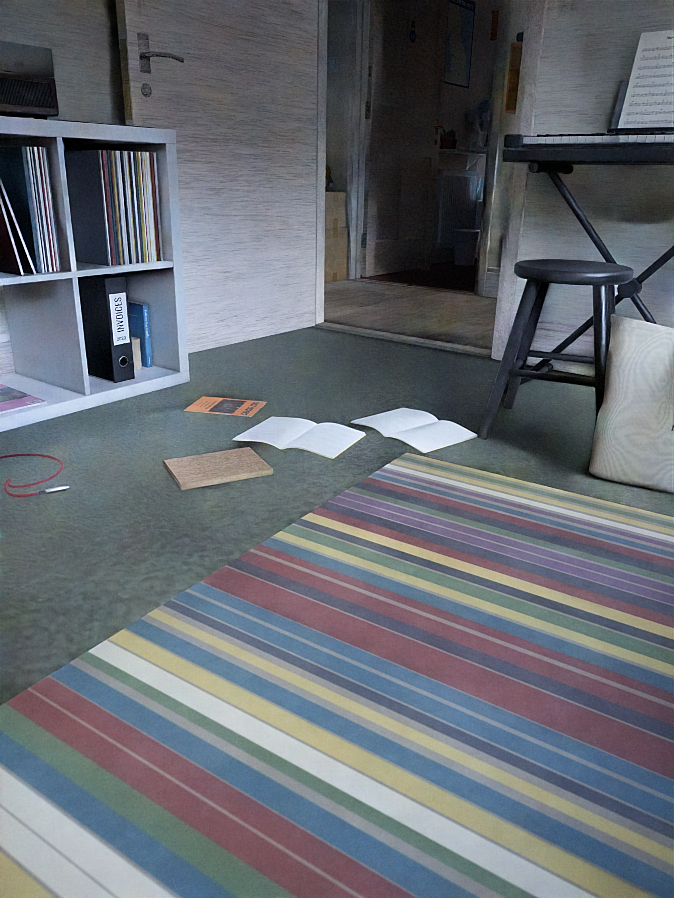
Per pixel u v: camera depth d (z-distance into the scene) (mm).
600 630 1087
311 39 2809
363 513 1449
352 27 4260
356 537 1352
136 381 2215
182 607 1123
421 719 901
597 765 835
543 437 1914
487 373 2535
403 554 1295
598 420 1616
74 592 1166
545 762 838
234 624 1083
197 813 762
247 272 2837
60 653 1018
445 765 831
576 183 2392
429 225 5392
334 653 1022
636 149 1919
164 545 1319
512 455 1784
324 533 1365
